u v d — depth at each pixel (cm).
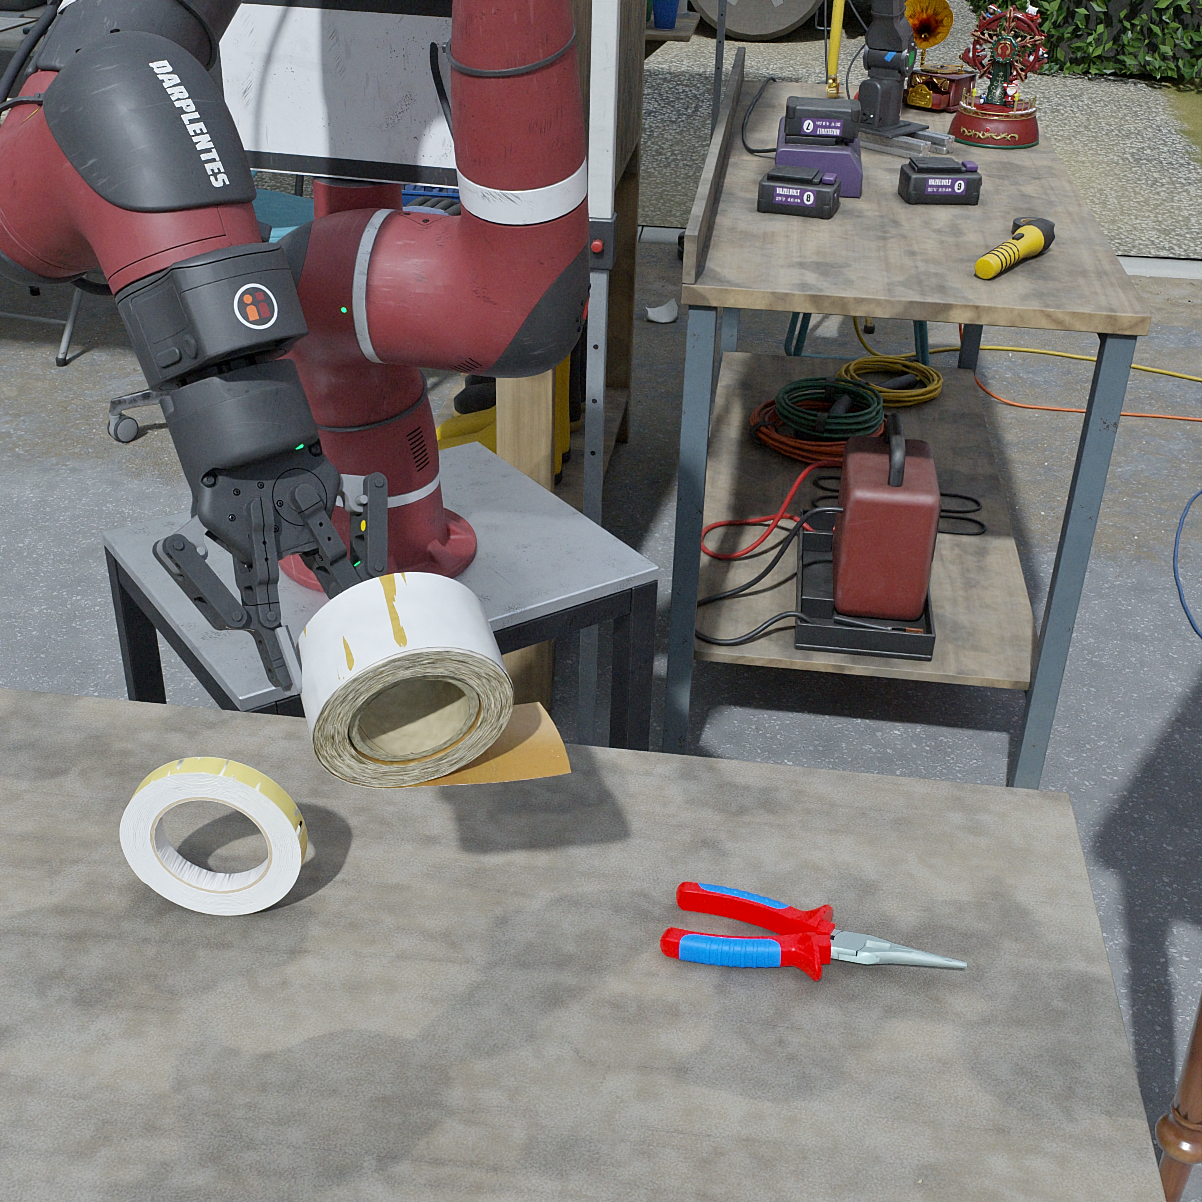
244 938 98.8
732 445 308.5
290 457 80.2
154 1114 86.0
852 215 235.4
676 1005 94.6
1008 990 96.6
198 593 77.3
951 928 101.5
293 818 96.8
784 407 304.2
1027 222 218.8
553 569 153.8
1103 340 202.2
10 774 113.6
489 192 117.3
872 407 304.7
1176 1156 169.9
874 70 271.6
